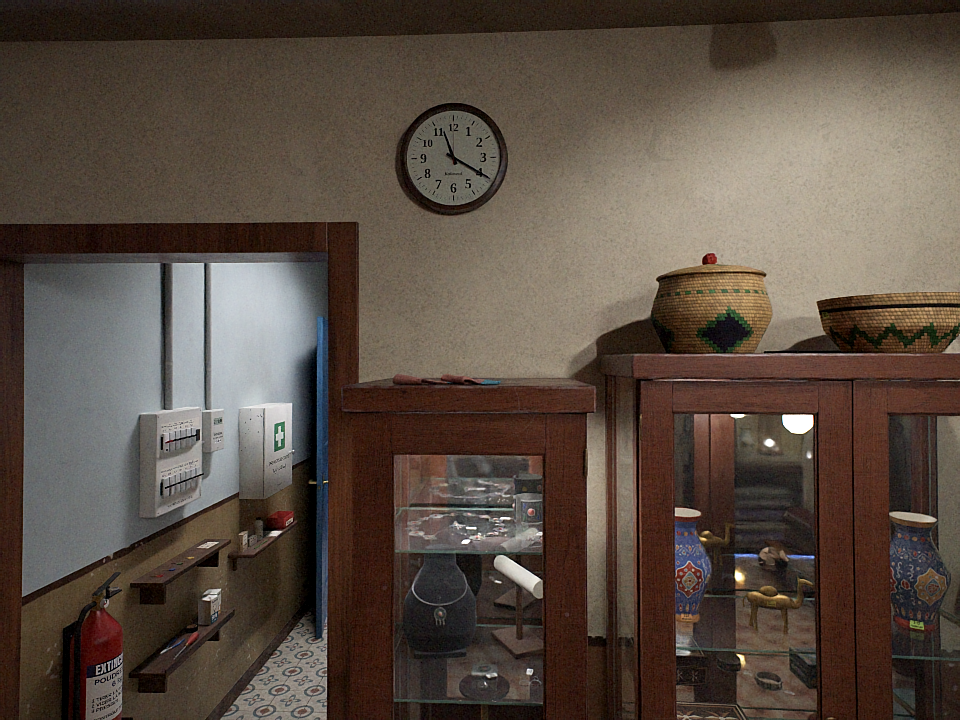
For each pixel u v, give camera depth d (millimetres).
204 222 1672
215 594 2921
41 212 1697
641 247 1607
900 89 1572
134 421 2446
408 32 1629
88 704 2028
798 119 1586
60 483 2057
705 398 1184
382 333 1645
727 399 1182
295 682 3517
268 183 1663
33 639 1952
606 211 1612
